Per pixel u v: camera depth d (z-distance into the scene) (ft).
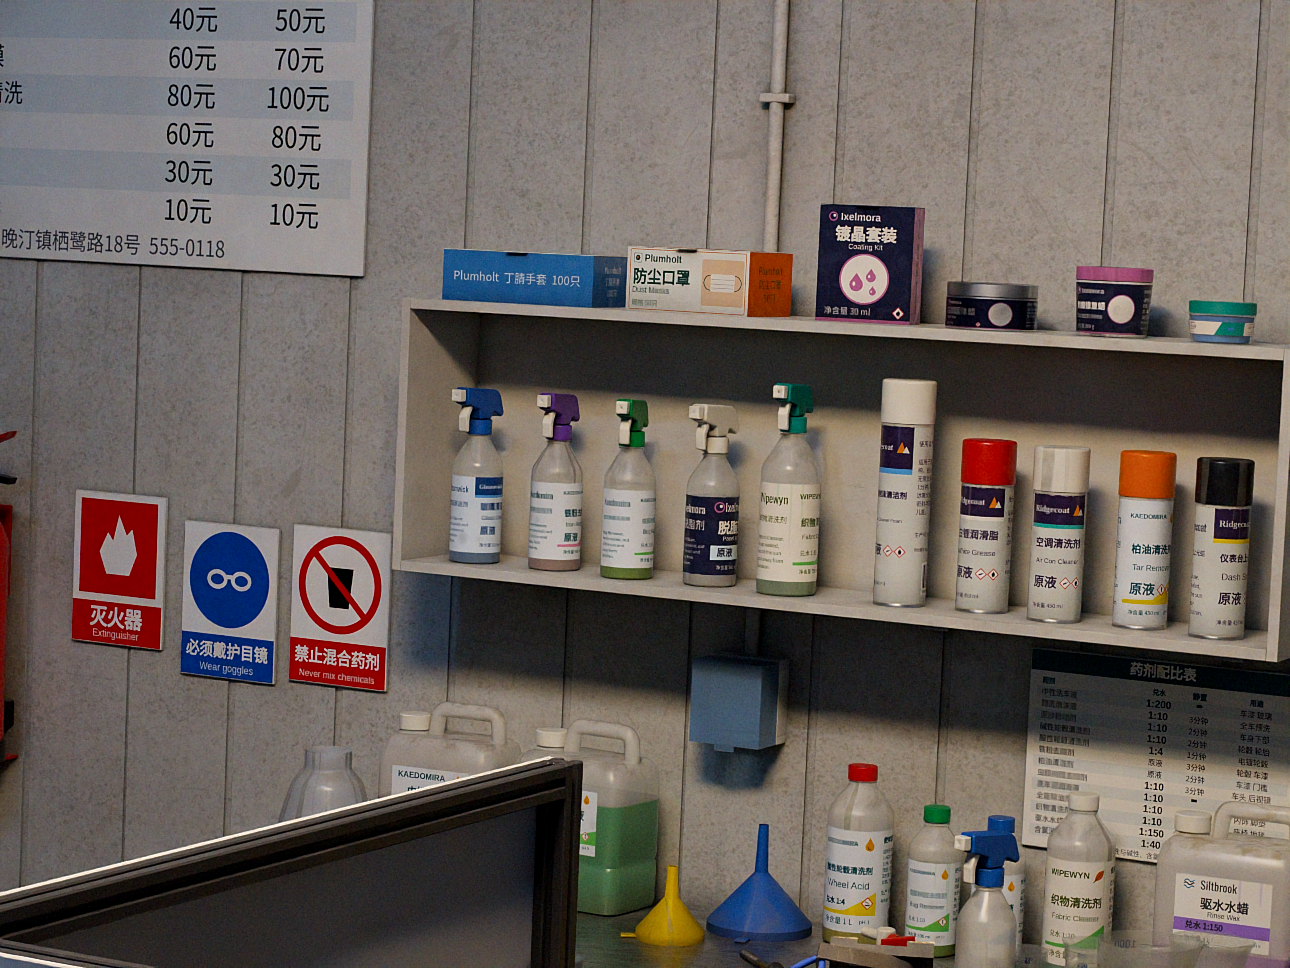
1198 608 12.888
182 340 15.864
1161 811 13.579
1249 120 13.274
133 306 15.993
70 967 6.642
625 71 14.628
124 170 15.944
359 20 15.253
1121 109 13.530
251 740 15.792
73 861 16.349
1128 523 13.072
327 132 15.370
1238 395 13.247
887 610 13.381
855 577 14.103
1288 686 13.292
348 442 15.452
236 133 15.617
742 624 14.493
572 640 14.926
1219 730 13.441
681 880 14.706
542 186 14.862
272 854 8.108
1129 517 13.068
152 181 15.867
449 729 15.267
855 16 14.080
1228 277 13.350
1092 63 13.580
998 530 13.378
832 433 14.119
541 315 14.083
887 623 14.157
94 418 16.142
